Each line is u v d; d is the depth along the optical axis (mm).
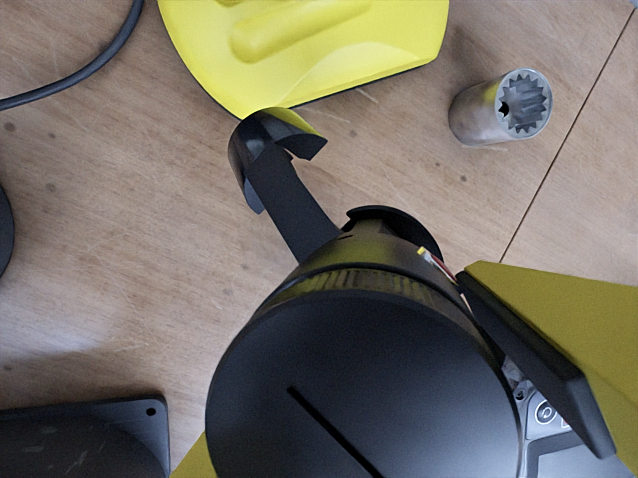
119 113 187
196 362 217
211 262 210
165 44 187
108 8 179
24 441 178
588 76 249
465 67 227
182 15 162
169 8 164
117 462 189
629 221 278
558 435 245
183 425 222
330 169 218
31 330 194
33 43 174
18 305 191
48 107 180
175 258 205
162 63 188
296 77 169
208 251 209
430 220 238
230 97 176
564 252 268
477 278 58
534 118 201
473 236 248
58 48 177
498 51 231
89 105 184
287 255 220
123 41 180
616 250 279
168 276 206
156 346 210
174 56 189
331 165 217
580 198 264
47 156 183
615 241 278
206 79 174
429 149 230
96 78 183
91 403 204
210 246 209
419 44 184
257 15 157
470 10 222
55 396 202
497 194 247
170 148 196
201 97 195
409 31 177
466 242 247
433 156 232
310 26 161
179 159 197
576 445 250
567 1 236
